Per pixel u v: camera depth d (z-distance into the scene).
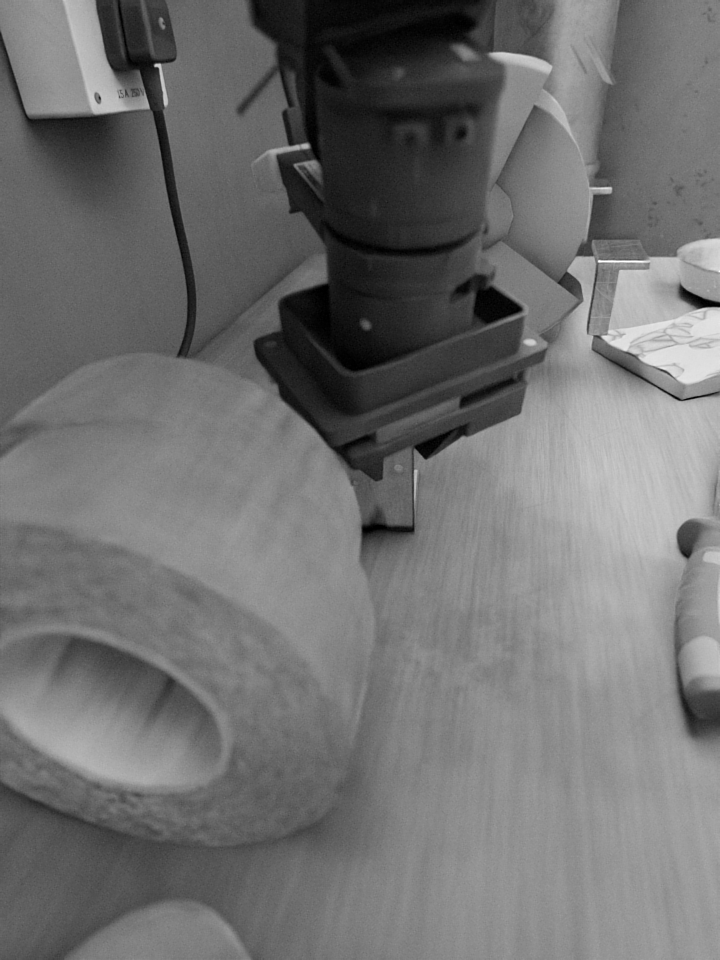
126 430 0.164
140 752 0.197
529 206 0.415
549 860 0.197
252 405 0.197
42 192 0.388
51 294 0.403
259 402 0.201
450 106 0.169
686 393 0.445
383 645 0.273
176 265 0.546
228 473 0.160
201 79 0.558
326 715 0.151
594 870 0.194
